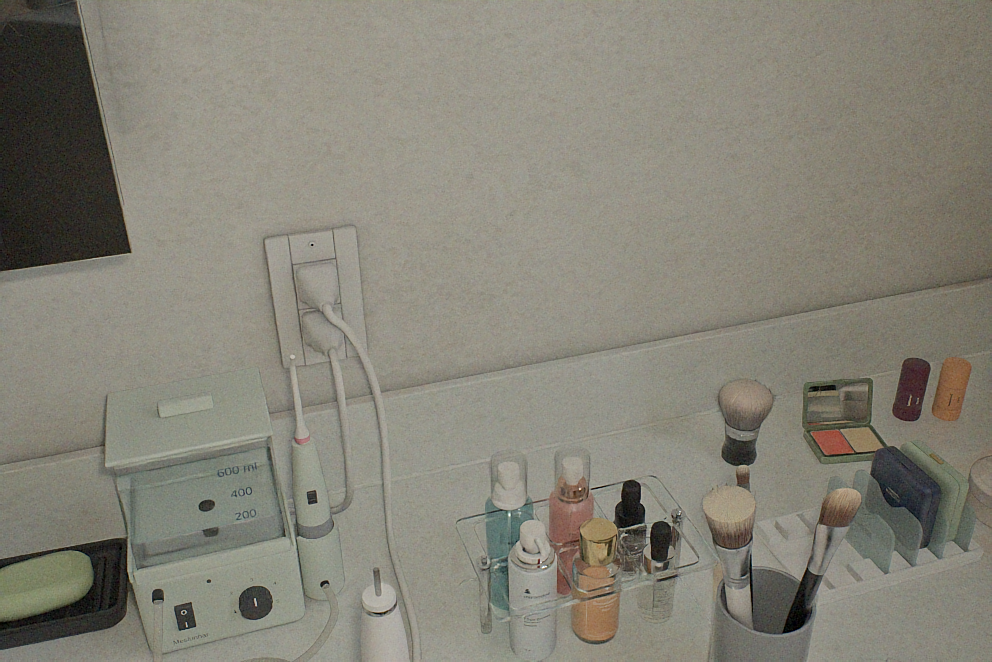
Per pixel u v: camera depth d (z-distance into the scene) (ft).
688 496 2.782
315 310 2.550
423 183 2.512
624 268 2.830
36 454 2.524
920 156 2.981
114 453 2.053
